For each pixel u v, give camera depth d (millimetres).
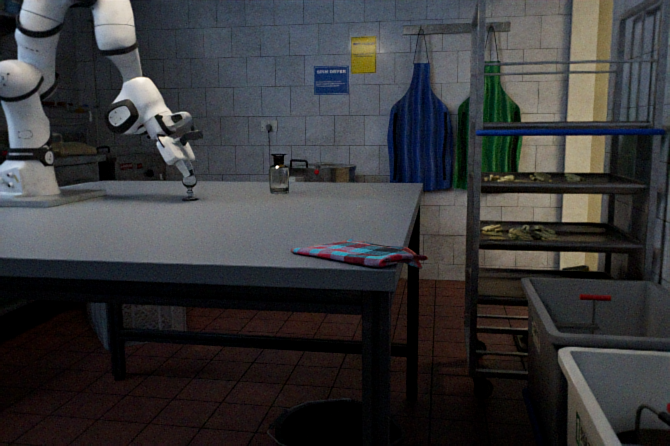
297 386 2467
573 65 3725
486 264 4063
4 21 3410
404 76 3969
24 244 1129
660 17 1999
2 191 1762
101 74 4332
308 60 4061
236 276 951
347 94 4051
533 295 1857
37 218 1450
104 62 4314
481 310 3452
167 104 4280
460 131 3895
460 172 3934
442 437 2056
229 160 4264
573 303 2041
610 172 2558
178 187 2158
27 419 2206
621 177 2376
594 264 3941
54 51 1756
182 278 968
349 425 1737
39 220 1419
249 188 2104
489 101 3876
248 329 3161
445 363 2692
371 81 4010
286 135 4165
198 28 4158
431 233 4095
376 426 970
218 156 4273
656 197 2073
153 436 2078
